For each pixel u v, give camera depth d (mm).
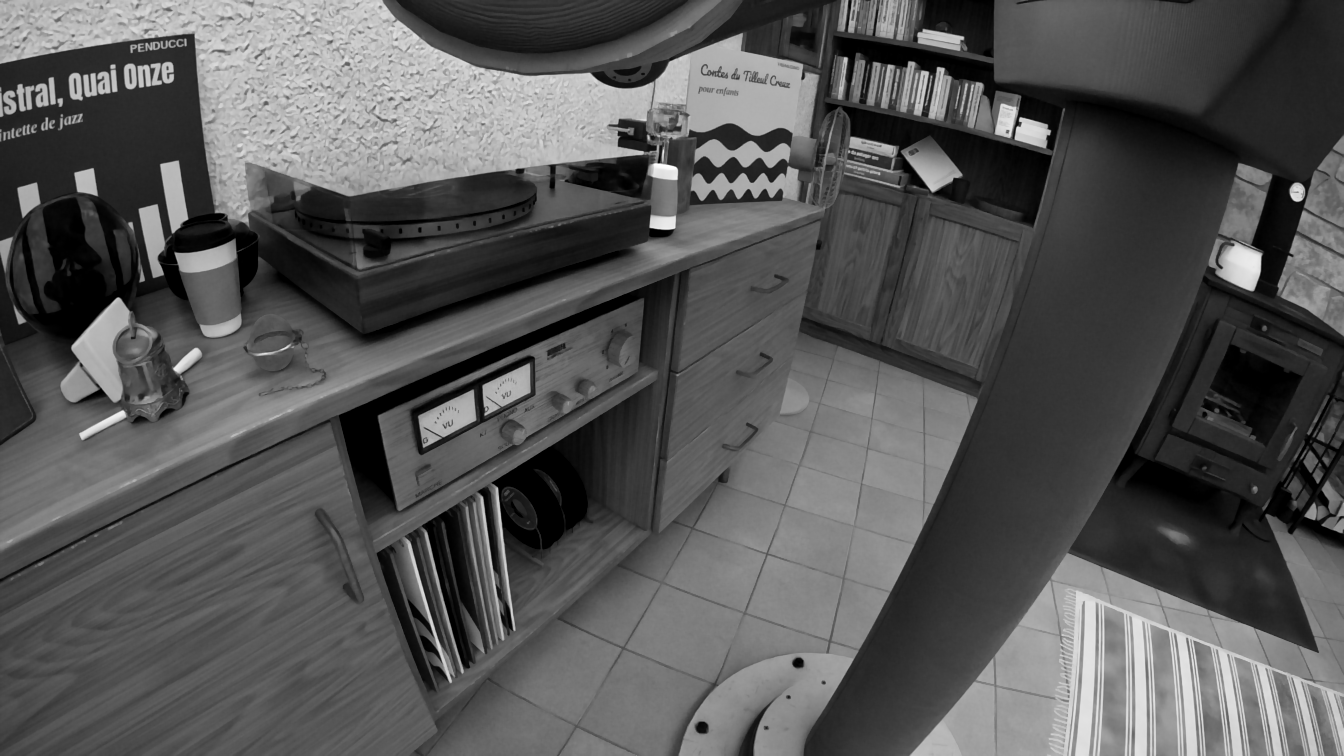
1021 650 1063
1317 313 1384
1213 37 196
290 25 593
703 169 1076
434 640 665
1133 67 250
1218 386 1581
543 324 592
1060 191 359
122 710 267
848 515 1476
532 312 573
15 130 328
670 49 131
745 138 1107
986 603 458
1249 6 171
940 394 2157
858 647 1087
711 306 927
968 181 2014
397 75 767
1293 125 204
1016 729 881
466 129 920
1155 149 281
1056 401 376
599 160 1245
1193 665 948
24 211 359
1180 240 291
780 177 1219
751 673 973
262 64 584
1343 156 1158
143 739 283
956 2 1912
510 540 998
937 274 2091
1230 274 1277
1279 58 172
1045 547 418
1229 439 1312
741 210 1110
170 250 444
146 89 454
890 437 1844
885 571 1294
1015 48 359
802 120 2124
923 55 2016
